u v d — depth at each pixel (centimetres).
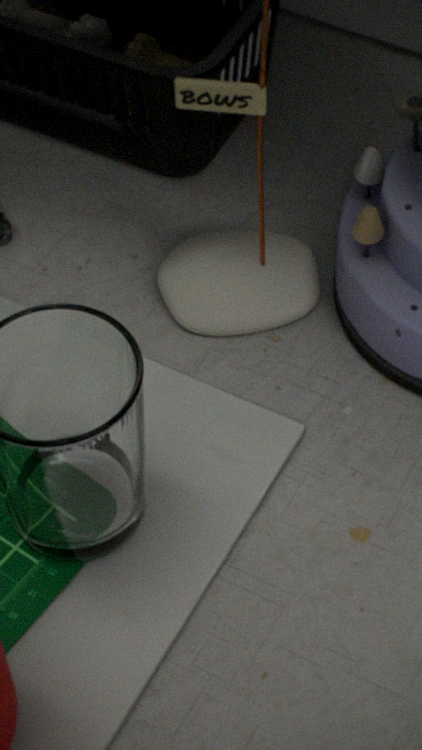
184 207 73.1
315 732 54.9
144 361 66.0
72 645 56.9
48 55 70.3
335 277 67.9
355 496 61.7
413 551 59.9
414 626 57.7
